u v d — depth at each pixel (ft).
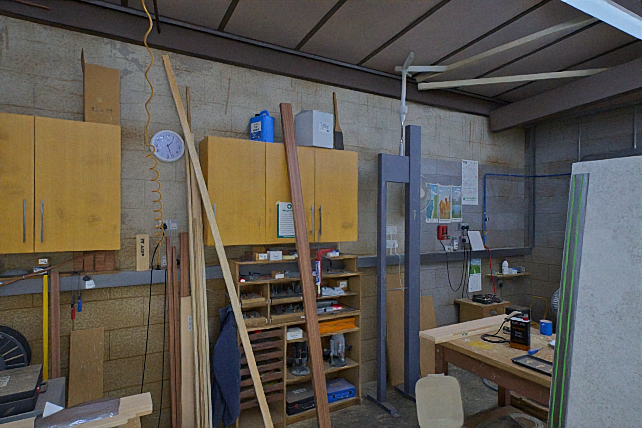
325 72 12.138
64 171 7.842
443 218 14.818
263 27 10.388
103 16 9.092
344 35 10.917
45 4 8.546
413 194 11.890
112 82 8.489
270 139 10.322
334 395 11.068
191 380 9.367
